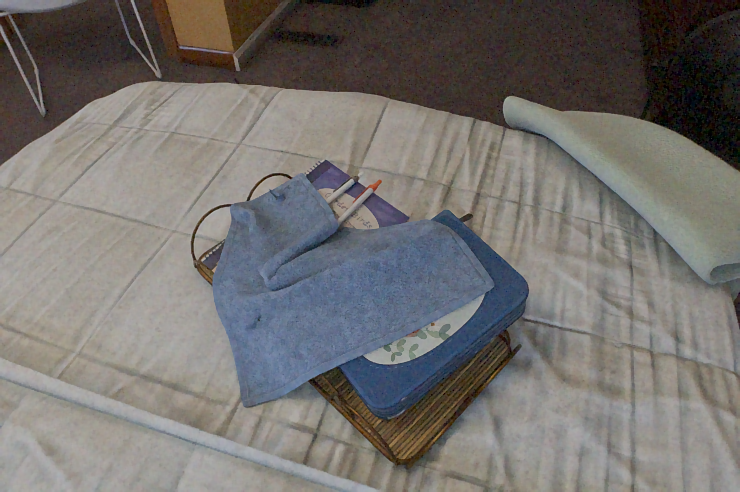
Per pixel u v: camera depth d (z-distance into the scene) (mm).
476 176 936
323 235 723
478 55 2390
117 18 2712
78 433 603
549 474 595
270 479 569
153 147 1003
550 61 2351
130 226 869
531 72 2290
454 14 2663
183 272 798
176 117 1082
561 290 766
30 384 645
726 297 772
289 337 650
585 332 723
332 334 639
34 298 770
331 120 1046
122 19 2443
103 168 967
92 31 2624
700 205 801
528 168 955
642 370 681
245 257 743
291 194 825
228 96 1121
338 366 626
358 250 688
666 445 614
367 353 623
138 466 580
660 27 2309
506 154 984
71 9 2806
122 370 694
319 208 789
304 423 641
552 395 655
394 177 933
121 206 899
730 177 850
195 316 742
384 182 921
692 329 722
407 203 881
